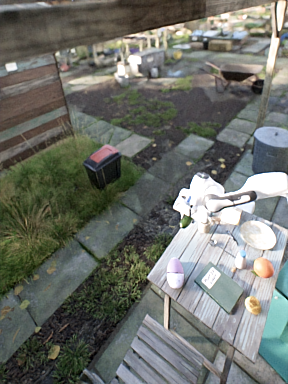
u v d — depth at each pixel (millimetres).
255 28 13486
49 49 641
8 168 3281
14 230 2279
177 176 3104
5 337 1710
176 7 1035
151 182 3035
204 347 1589
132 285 1964
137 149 3719
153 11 926
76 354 1602
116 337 1668
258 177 1151
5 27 547
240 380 1443
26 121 3302
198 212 1320
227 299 1214
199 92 5684
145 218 2548
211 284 1281
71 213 2658
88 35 725
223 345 1591
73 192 2942
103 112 5040
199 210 1312
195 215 1330
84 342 1657
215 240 1526
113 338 1666
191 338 1635
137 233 2395
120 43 11631
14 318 1811
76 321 1769
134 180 3078
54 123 3658
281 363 1486
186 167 3252
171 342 1279
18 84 3096
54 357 1594
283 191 1089
